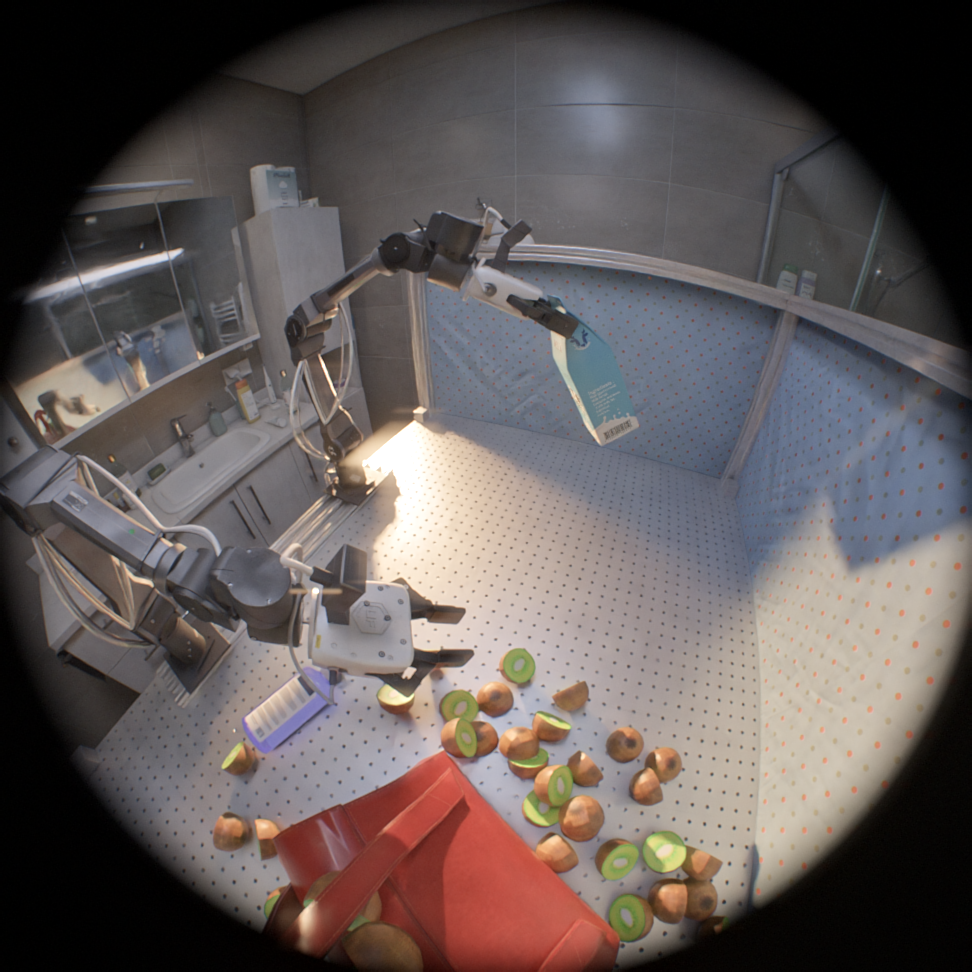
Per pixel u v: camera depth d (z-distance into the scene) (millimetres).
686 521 724
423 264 425
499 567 644
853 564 277
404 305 1526
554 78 648
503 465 904
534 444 985
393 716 415
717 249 855
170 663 393
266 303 1171
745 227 755
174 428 1009
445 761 299
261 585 221
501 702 413
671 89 547
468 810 240
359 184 1152
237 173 843
